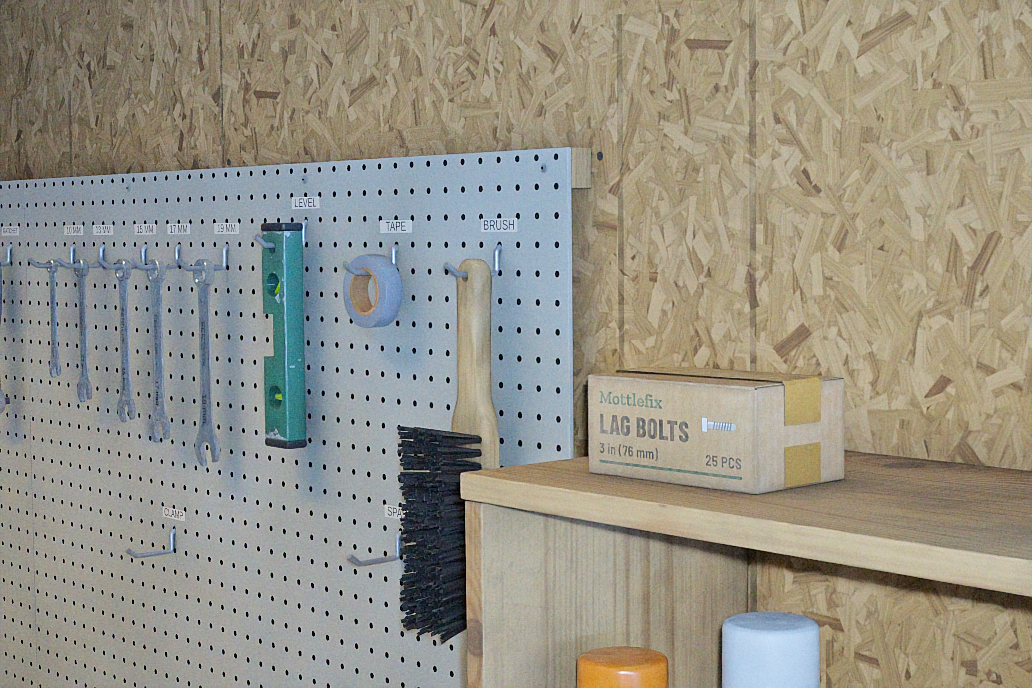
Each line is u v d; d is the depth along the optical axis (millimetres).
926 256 1269
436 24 1676
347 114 1791
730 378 1168
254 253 1879
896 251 1288
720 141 1412
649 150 1472
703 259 1432
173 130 2049
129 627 2126
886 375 1300
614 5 1495
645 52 1470
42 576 2295
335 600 1797
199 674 2007
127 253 2086
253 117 1922
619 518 1111
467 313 1550
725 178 1410
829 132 1329
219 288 1935
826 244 1336
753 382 1136
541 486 1166
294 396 1777
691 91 1433
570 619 1281
